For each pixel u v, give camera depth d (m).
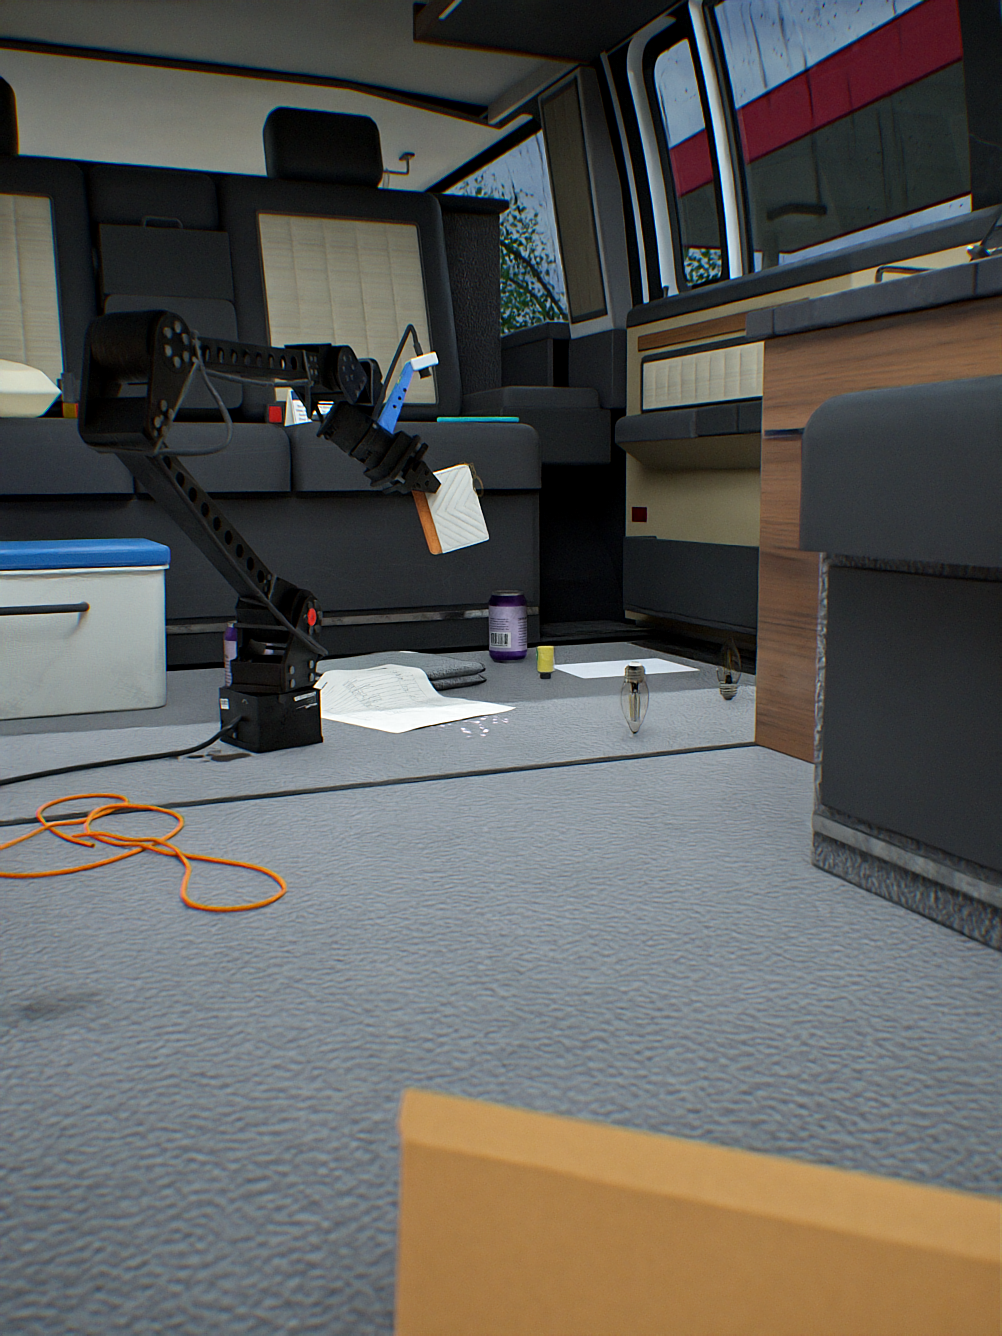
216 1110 0.614
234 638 1.660
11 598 1.609
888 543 0.826
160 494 1.248
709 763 1.353
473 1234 0.389
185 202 2.473
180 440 1.968
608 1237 0.372
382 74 2.637
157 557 1.667
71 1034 0.700
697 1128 0.593
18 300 2.321
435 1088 0.634
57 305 2.347
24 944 0.837
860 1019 0.711
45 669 1.640
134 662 1.684
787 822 1.119
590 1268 0.375
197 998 0.747
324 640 2.145
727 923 0.866
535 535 2.274
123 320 1.172
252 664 1.432
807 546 0.908
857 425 0.850
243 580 1.346
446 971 0.785
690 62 2.207
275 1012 0.726
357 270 2.587
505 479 2.193
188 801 1.204
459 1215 0.390
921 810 0.862
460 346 2.867
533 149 2.828
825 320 1.251
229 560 1.305
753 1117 0.603
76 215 2.385
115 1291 0.477
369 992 0.754
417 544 2.183
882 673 0.891
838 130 1.918
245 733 1.440
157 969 0.792
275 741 1.431
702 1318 0.362
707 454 2.138
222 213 2.518
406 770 1.332
